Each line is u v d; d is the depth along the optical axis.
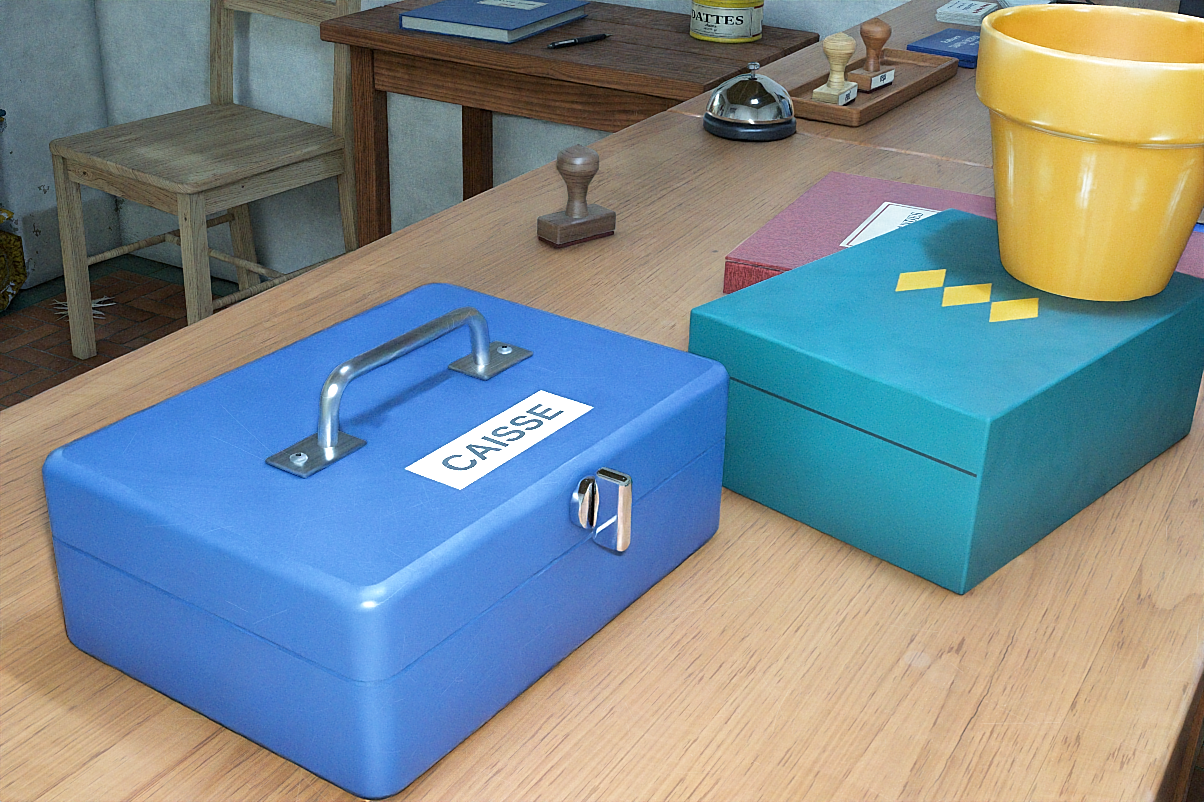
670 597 0.676
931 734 0.592
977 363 0.696
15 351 3.120
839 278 0.790
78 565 0.597
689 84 2.207
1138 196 0.732
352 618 0.510
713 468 0.696
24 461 0.773
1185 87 0.694
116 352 3.128
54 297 3.390
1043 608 0.676
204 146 2.901
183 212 2.727
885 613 0.669
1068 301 0.770
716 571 0.697
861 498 0.706
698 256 1.075
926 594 0.684
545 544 0.587
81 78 3.418
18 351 3.120
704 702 0.607
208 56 3.282
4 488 0.747
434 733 0.556
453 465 0.592
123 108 3.475
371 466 0.590
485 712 0.583
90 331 3.083
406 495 0.570
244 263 3.037
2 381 2.988
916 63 1.615
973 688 0.620
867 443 0.693
